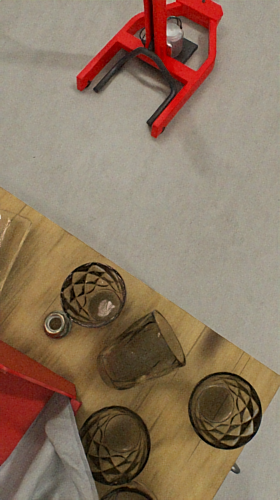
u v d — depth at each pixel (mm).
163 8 1568
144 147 1784
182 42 1860
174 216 1681
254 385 554
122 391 558
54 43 1976
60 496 481
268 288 1576
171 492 518
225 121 1808
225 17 1985
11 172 1771
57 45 1971
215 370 562
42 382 456
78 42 1972
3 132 1833
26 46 1977
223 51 1923
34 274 613
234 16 1985
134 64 1920
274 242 1631
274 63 1892
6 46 1982
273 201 1685
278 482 1374
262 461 1396
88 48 1958
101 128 1821
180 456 531
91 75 1851
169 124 1815
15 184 1752
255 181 1715
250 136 1781
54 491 487
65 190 1735
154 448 535
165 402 552
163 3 1547
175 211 1688
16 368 450
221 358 566
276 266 1601
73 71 1921
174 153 1770
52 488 491
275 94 1841
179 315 586
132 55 1809
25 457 522
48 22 2018
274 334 1523
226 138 1782
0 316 595
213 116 1818
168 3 2026
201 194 1707
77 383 563
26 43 1983
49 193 1734
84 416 550
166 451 533
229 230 1653
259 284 1582
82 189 1734
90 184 1740
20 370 451
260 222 1659
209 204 1691
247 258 1615
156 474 525
